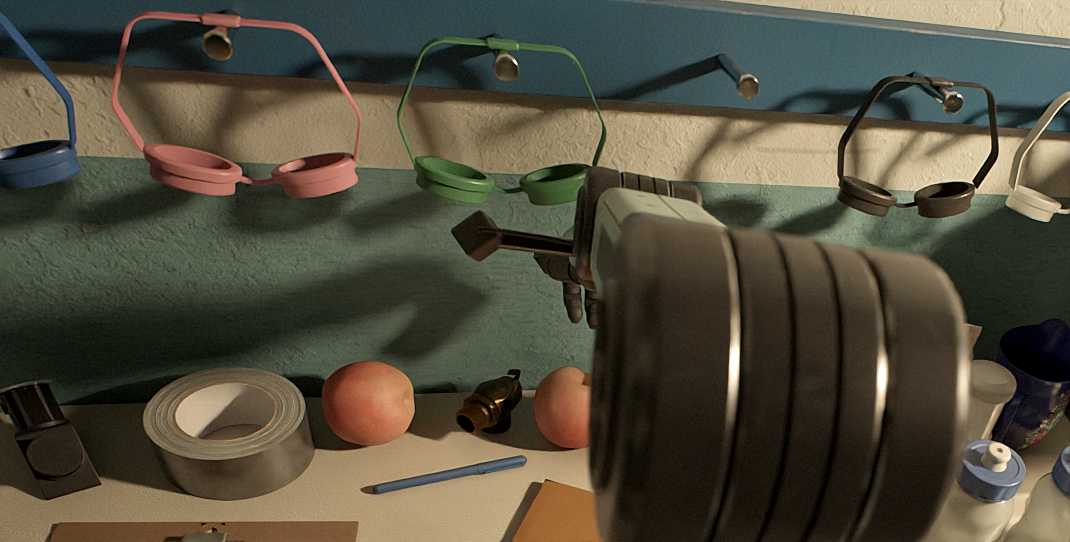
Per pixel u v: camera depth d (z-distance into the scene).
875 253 0.268
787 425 0.239
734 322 0.233
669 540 0.254
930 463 0.252
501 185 0.813
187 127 0.709
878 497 0.254
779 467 0.243
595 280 0.527
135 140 0.639
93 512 0.776
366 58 0.686
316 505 0.826
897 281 0.256
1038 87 0.861
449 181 0.709
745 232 0.258
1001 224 1.001
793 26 0.756
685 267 0.235
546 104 0.771
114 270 0.775
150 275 0.787
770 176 0.880
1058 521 1.004
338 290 0.845
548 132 0.789
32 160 0.620
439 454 0.895
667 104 0.800
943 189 0.879
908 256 0.273
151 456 0.826
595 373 0.269
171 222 0.759
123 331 0.817
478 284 0.880
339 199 0.783
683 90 0.771
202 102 0.699
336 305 0.856
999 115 0.872
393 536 0.820
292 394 0.841
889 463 0.249
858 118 0.783
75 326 0.802
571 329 0.949
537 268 0.885
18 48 0.623
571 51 0.723
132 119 0.694
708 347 0.230
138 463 0.818
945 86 0.781
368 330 0.884
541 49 0.671
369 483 0.855
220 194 0.673
